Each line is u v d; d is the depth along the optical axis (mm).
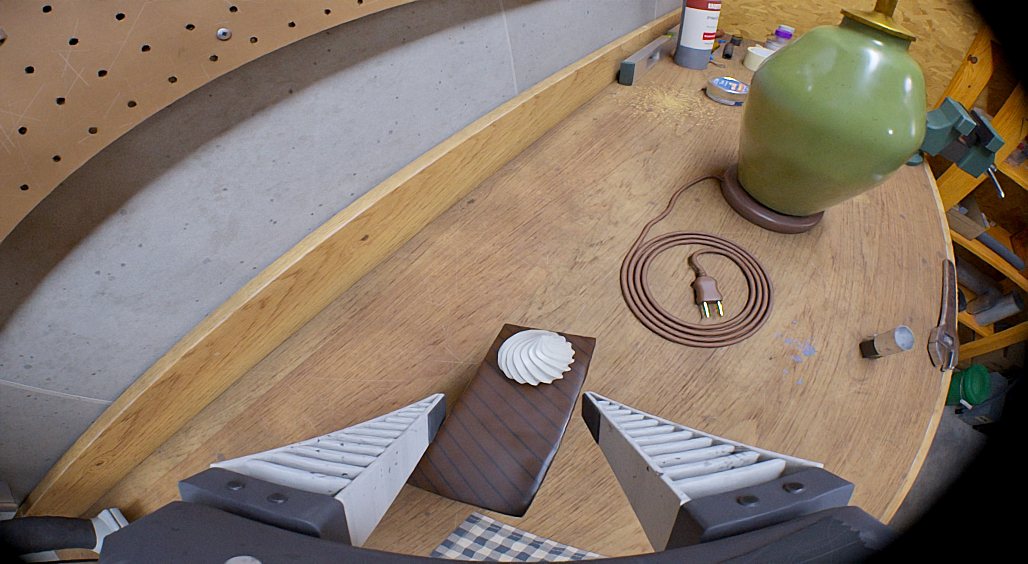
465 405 144
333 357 295
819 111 155
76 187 135
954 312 136
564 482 185
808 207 234
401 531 172
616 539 139
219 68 144
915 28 248
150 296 206
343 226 289
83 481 162
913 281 188
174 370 224
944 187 326
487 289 315
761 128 217
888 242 228
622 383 231
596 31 439
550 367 143
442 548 157
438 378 266
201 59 133
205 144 185
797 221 265
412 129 312
